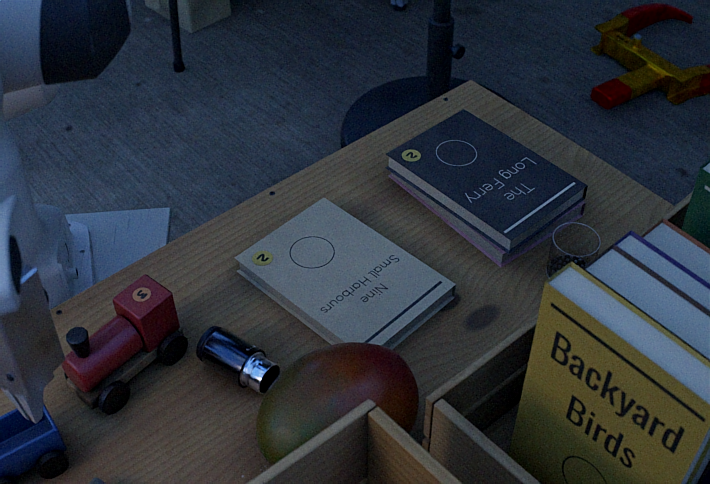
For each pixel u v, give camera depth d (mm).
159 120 2389
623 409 597
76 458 793
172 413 829
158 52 2633
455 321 902
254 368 822
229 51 2622
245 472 783
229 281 948
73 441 806
